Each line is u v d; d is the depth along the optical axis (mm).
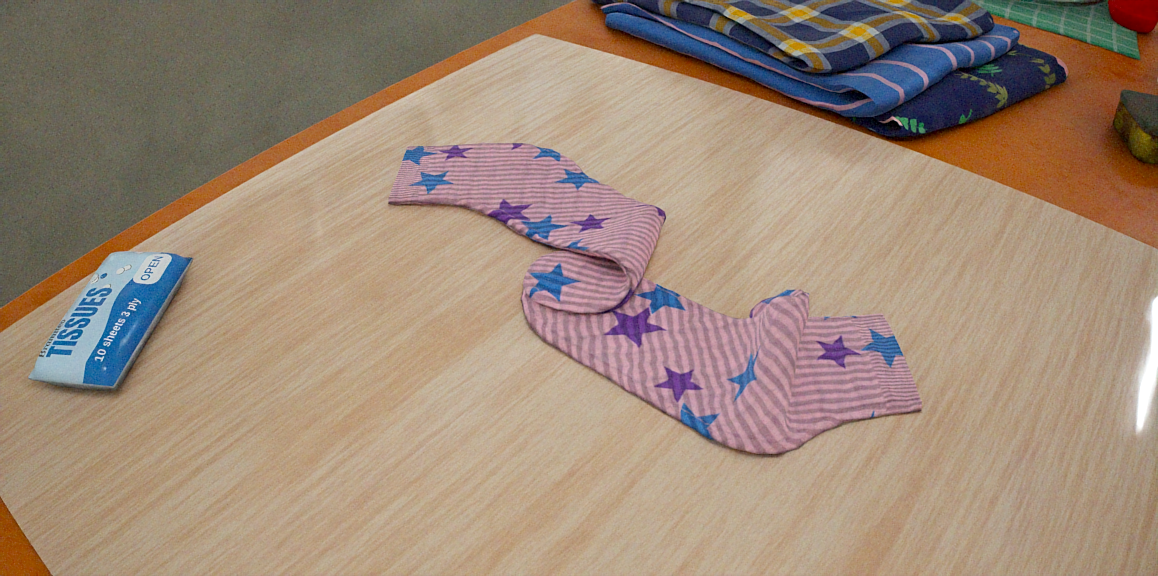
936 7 702
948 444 362
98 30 1197
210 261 488
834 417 373
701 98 625
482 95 639
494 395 399
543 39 720
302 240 501
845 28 632
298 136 606
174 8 1294
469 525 342
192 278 476
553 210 505
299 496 354
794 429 368
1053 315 426
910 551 320
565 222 493
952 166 548
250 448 375
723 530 335
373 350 425
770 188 528
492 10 1899
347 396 400
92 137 1264
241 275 476
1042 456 352
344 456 371
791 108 615
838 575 315
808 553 324
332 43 1592
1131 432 357
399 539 337
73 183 1265
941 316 430
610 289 439
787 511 341
